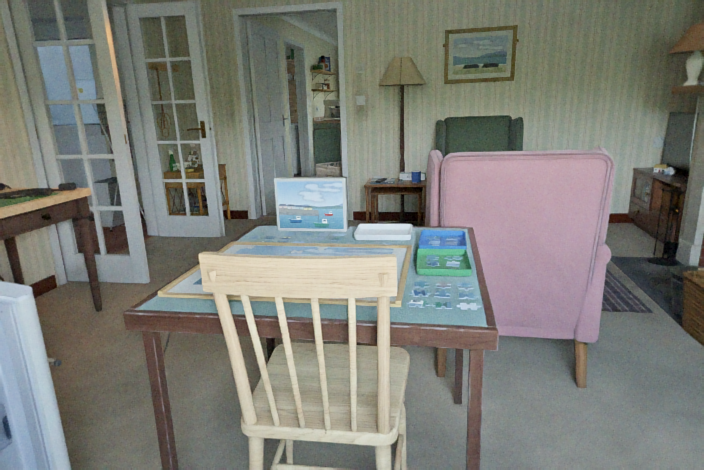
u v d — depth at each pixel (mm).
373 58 4599
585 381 2040
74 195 2715
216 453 1729
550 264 1942
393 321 1059
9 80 3048
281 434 1149
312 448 1734
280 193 1819
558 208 1835
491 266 1987
